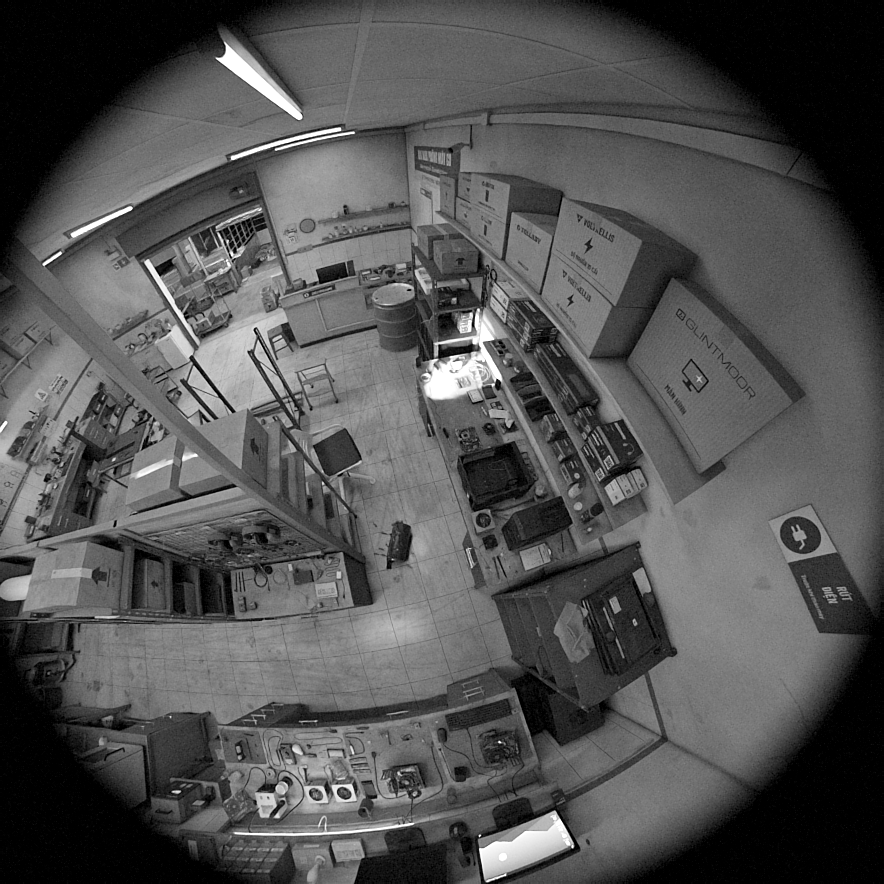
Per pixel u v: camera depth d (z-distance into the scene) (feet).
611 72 0.945
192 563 5.386
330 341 14.538
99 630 6.195
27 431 6.089
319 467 10.770
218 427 3.826
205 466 3.476
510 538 6.230
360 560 8.266
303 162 8.948
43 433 7.081
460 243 7.085
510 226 3.663
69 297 0.775
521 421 8.210
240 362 14.227
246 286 19.809
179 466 3.667
